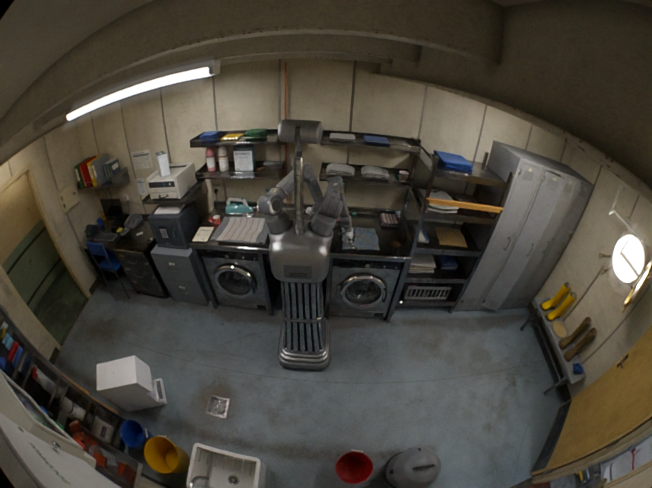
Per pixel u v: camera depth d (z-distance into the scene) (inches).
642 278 34.33
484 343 93.73
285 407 73.26
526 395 71.07
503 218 77.28
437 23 12.28
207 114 77.14
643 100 2.85
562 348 67.55
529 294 102.05
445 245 89.37
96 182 80.29
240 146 79.21
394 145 75.86
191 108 75.20
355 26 13.08
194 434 59.83
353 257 81.03
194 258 91.37
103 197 96.77
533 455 49.48
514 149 73.22
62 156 66.89
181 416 63.79
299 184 51.89
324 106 76.59
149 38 12.14
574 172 70.98
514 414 65.80
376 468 57.17
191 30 12.50
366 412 73.20
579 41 5.25
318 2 11.96
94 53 11.34
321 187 94.90
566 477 32.57
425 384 81.02
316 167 90.09
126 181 89.08
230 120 79.07
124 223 99.29
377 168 85.08
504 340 93.99
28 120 12.75
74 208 81.61
